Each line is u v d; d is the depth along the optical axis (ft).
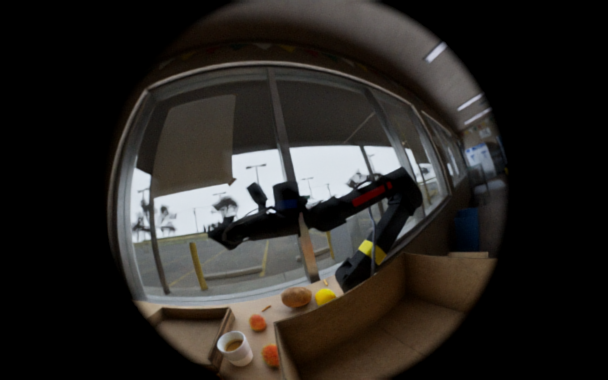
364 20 2.063
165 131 1.591
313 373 0.284
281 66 2.638
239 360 0.324
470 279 0.261
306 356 0.390
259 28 2.216
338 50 3.647
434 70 3.672
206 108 1.963
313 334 0.450
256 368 0.317
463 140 12.363
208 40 1.904
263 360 0.390
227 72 2.187
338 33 2.801
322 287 1.286
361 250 0.871
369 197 0.852
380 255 0.772
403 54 3.338
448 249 2.933
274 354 0.398
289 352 0.366
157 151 1.482
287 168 1.986
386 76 4.772
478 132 8.964
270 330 0.694
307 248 1.789
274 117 2.218
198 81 2.018
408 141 3.802
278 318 0.849
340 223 0.795
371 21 2.044
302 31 2.667
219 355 0.337
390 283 0.670
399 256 0.745
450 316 0.266
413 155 3.669
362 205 0.836
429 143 4.526
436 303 0.423
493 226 2.182
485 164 8.325
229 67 2.156
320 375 0.265
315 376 0.262
